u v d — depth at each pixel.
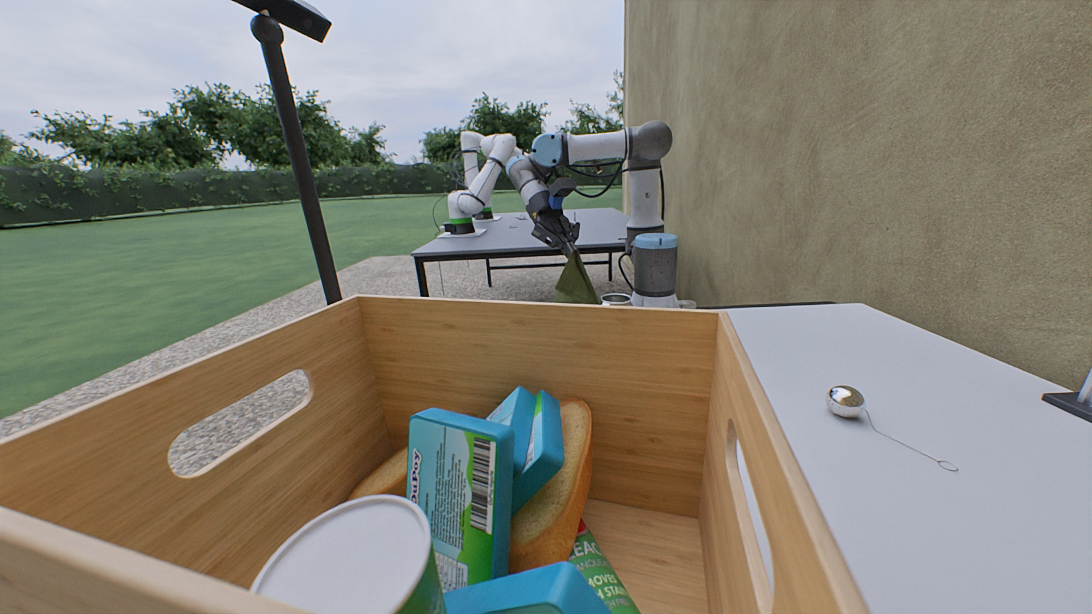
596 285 3.653
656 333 0.305
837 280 1.060
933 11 0.762
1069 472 0.404
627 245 0.913
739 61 1.559
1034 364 0.623
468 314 0.348
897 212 0.863
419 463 0.257
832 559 0.104
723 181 1.758
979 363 0.623
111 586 0.111
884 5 0.873
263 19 0.359
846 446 0.457
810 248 1.168
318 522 0.168
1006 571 0.311
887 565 0.321
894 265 0.877
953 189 0.739
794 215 1.240
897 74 0.848
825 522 0.115
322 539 0.161
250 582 0.286
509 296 3.450
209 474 0.256
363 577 0.145
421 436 0.257
